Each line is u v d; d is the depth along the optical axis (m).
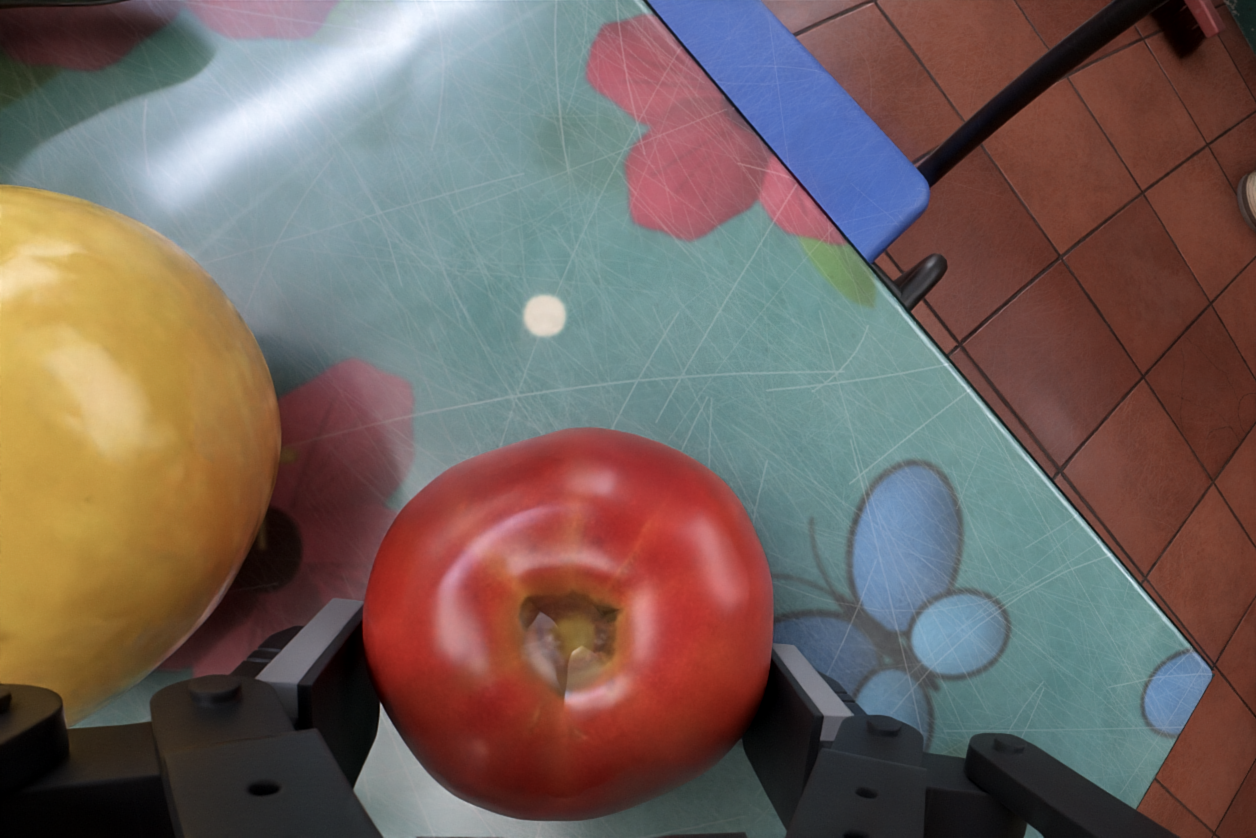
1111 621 0.208
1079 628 0.200
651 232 0.111
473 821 0.096
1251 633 1.437
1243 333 1.354
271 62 0.051
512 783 0.069
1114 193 1.095
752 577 0.095
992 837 0.099
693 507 0.086
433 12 0.068
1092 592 0.202
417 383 0.084
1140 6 0.312
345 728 0.055
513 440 0.098
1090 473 1.119
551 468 0.072
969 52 0.868
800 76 0.345
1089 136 1.044
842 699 0.113
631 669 0.078
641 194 0.108
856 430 0.149
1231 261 1.314
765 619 0.098
